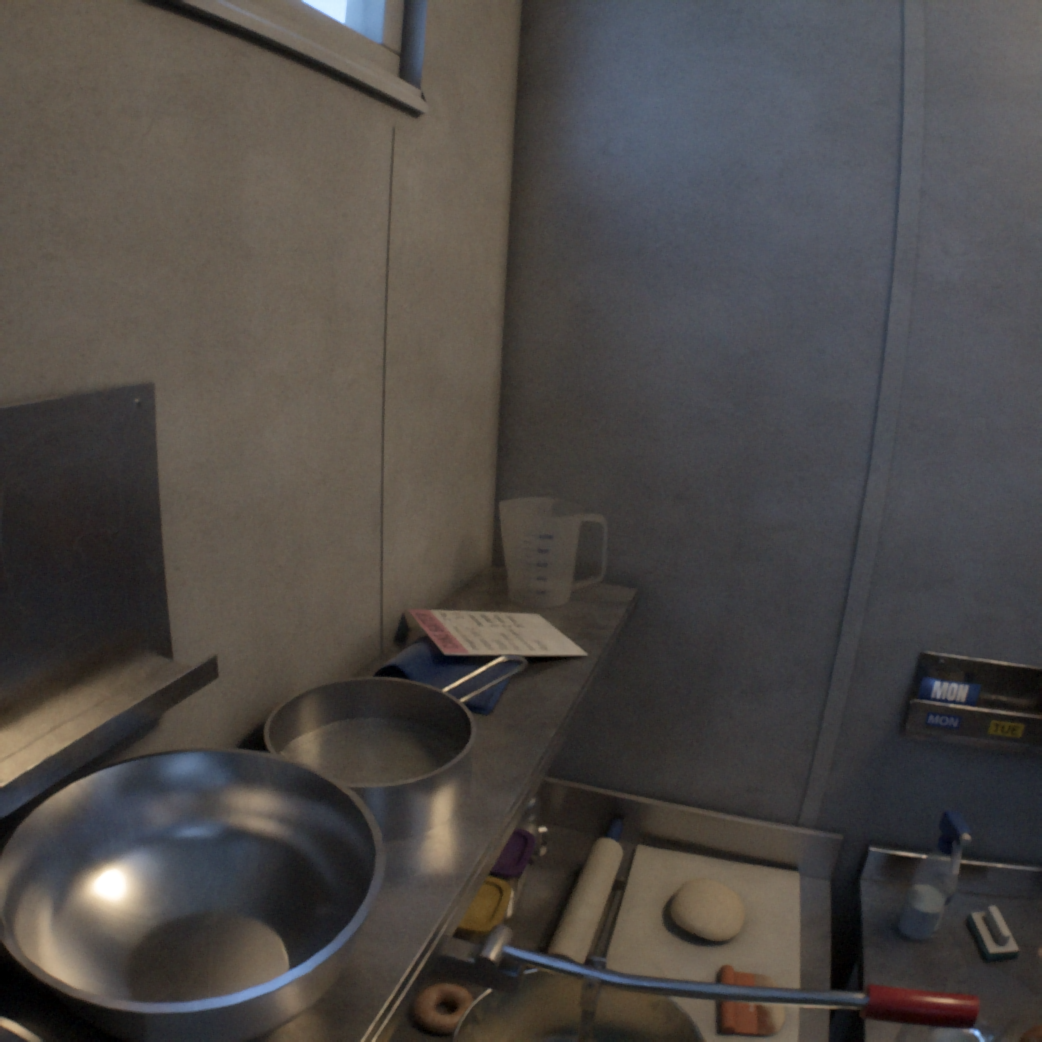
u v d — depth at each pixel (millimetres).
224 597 695
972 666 1169
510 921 1216
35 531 476
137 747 599
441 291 1049
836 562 1212
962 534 1135
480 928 1052
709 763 1363
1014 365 1053
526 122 1203
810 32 1030
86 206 475
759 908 1234
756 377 1187
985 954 1063
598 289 1234
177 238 568
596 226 1210
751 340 1176
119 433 541
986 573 1135
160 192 540
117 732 506
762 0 1039
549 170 1212
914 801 1254
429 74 910
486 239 1173
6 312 430
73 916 472
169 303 574
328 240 771
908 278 1076
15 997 420
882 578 1193
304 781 570
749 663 1297
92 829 521
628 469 1288
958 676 1180
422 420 1052
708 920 1153
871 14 992
